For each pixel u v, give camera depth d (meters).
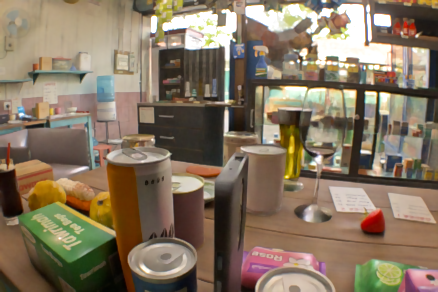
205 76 2.185
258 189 0.407
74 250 0.191
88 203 0.394
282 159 0.407
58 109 2.661
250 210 0.421
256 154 0.398
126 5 3.617
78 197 0.398
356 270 0.237
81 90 3.088
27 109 2.346
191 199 0.296
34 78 2.342
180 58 2.125
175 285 0.153
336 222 0.378
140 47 4.120
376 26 1.399
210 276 0.265
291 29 2.246
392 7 1.264
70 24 2.715
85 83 3.138
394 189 0.496
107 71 3.497
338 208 0.424
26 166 0.862
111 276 0.218
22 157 1.112
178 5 1.944
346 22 2.006
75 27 2.802
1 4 1.806
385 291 0.184
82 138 1.741
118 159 0.205
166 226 0.206
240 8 1.889
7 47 1.954
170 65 2.285
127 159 0.207
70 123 2.482
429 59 1.652
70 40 2.773
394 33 1.337
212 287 0.246
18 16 2.019
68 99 2.903
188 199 0.293
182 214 0.293
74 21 2.763
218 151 2.137
